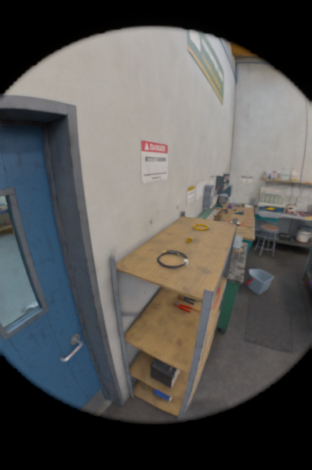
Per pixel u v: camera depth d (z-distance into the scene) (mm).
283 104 3381
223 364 1628
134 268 849
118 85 710
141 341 1034
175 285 728
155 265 873
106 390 1249
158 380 1120
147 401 1251
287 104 3335
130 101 799
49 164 648
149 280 766
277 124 3596
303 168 3601
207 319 667
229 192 3822
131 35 689
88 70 565
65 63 481
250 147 4050
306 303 2301
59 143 598
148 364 1255
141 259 928
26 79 395
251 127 3895
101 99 651
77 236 709
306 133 3336
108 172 764
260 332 1945
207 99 1889
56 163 639
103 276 848
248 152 4108
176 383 1112
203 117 1844
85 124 614
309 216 3514
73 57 497
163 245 1084
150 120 975
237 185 4479
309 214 3645
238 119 3978
